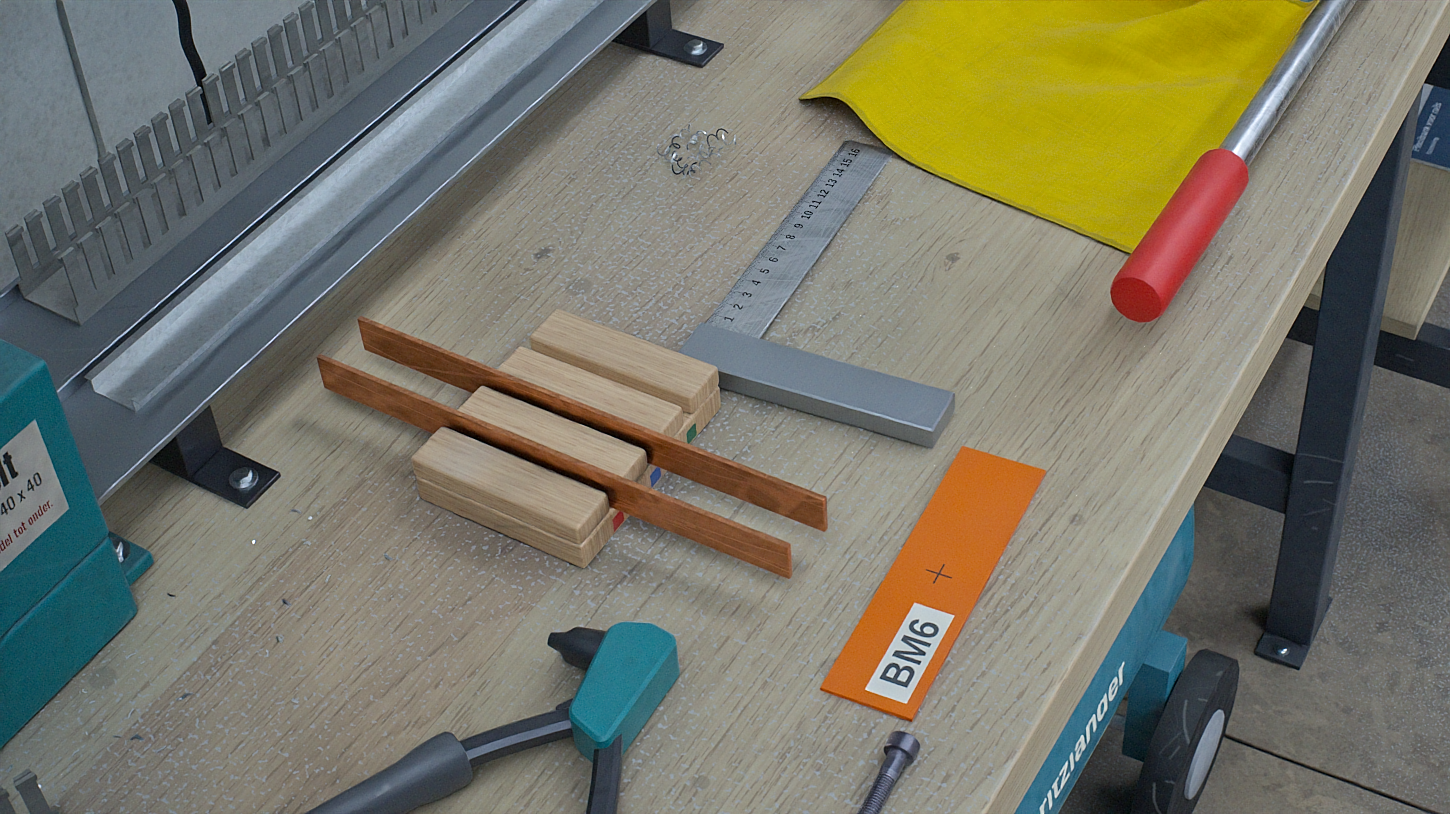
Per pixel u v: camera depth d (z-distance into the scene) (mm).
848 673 819
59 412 774
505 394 919
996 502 893
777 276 1013
